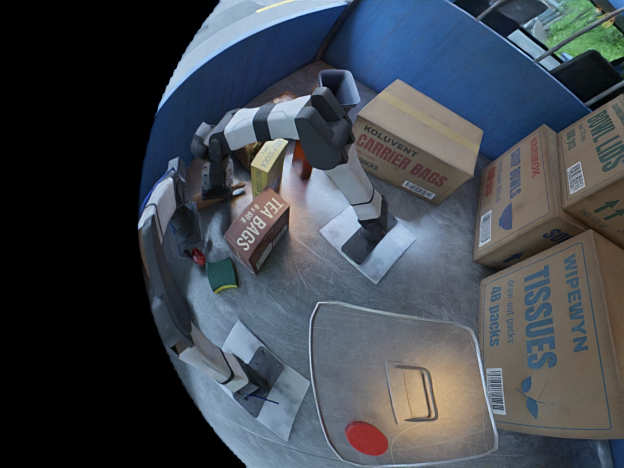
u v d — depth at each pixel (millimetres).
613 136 749
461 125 825
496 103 975
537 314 592
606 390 395
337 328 198
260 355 171
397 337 256
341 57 590
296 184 430
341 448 90
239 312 178
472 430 236
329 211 501
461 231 866
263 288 265
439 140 701
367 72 700
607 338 459
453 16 613
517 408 470
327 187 517
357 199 411
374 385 190
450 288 713
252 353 157
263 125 167
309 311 347
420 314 589
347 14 428
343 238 503
